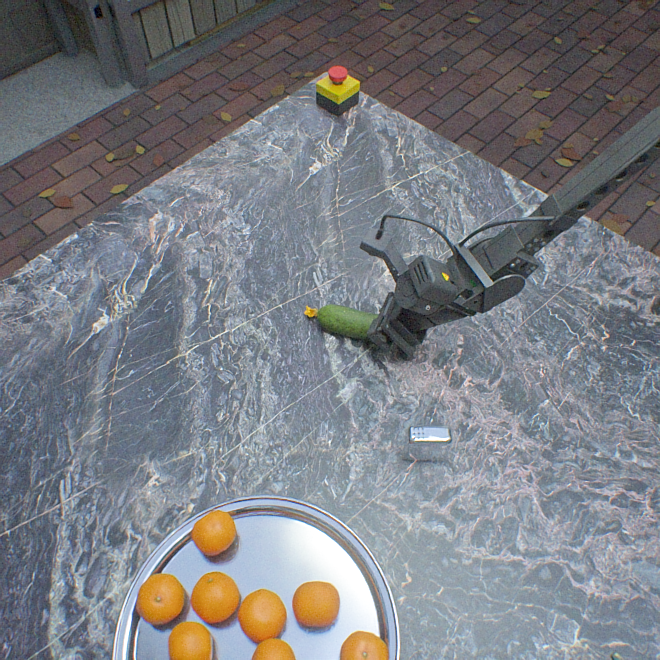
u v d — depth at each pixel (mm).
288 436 939
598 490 892
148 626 792
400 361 1013
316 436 939
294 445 931
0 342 1034
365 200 1220
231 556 840
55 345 1031
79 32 2693
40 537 855
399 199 1221
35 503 882
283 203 1215
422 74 2733
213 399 974
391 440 936
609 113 2581
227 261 1132
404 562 836
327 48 2845
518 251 804
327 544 849
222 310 1071
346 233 1171
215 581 772
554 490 892
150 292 1093
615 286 1100
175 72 2741
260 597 765
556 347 1028
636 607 805
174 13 2654
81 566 834
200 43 2877
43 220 2239
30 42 2709
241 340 1036
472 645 780
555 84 2691
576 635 786
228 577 787
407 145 1311
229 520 823
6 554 842
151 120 2556
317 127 1344
